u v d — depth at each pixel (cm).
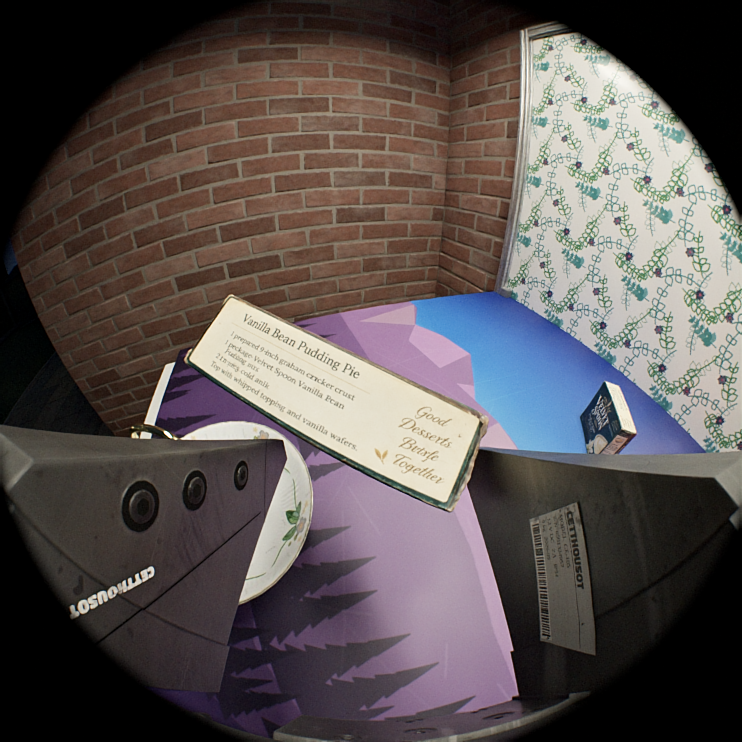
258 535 6.8
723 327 22.1
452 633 17.1
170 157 52.7
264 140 63.5
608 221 41.5
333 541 25.4
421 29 46.3
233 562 5.0
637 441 33.1
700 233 21.7
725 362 22.6
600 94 25.0
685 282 28.6
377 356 52.8
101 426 132.5
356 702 11.6
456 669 14.0
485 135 66.9
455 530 26.2
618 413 27.7
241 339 8.6
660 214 28.7
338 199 87.3
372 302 121.9
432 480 7.5
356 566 23.2
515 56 37.7
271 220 82.7
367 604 19.9
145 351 87.5
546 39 24.2
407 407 8.2
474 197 85.2
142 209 58.2
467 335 59.9
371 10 37.3
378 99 65.9
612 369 50.3
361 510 28.5
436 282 127.8
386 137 77.2
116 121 33.2
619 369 49.8
